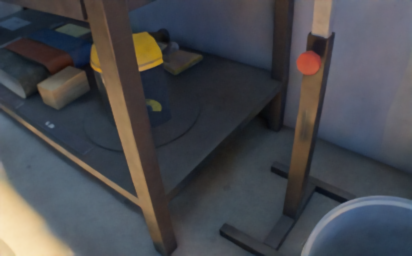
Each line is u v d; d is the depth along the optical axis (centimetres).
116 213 98.3
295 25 100.5
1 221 96.7
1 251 87.7
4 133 132.2
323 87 64.1
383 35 85.4
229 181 106.2
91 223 95.7
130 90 53.9
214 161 113.5
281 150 115.8
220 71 116.5
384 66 90.1
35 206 101.2
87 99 107.7
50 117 101.0
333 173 106.0
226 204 99.1
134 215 97.5
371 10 83.7
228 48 122.2
